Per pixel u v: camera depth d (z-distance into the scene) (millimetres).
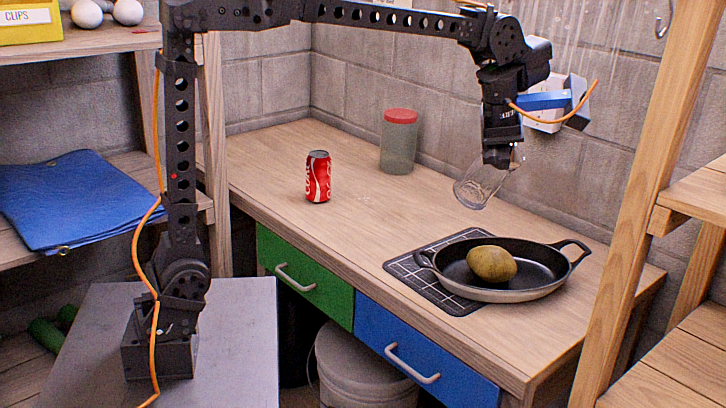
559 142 1363
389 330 1173
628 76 1208
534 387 1000
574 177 1361
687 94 724
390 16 861
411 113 1604
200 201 1398
